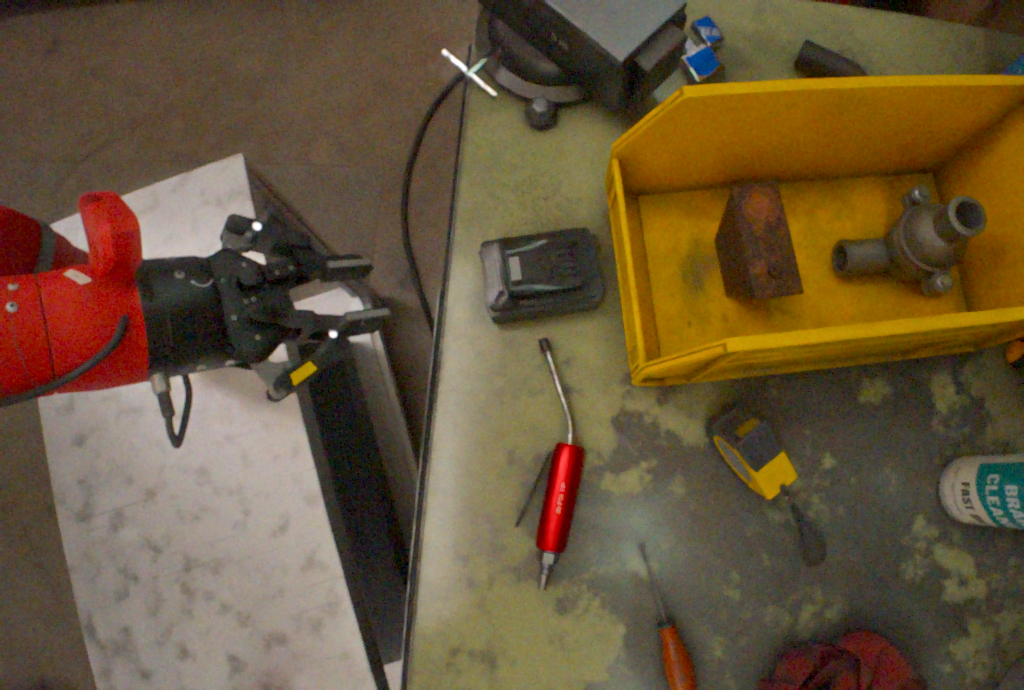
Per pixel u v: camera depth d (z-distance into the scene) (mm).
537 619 553
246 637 722
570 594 557
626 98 589
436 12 1764
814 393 593
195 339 346
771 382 595
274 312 391
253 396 780
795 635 550
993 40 677
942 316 423
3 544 1462
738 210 545
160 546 742
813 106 484
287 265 411
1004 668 540
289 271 411
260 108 1703
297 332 420
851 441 584
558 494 551
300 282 440
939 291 540
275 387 382
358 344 1417
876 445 584
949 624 550
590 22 532
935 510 571
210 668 714
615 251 583
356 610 737
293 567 739
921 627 550
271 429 772
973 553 563
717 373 591
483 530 568
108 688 706
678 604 556
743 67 663
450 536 567
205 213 829
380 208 1642
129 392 780
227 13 1770
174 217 828
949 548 564
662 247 616
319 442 812
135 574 735
